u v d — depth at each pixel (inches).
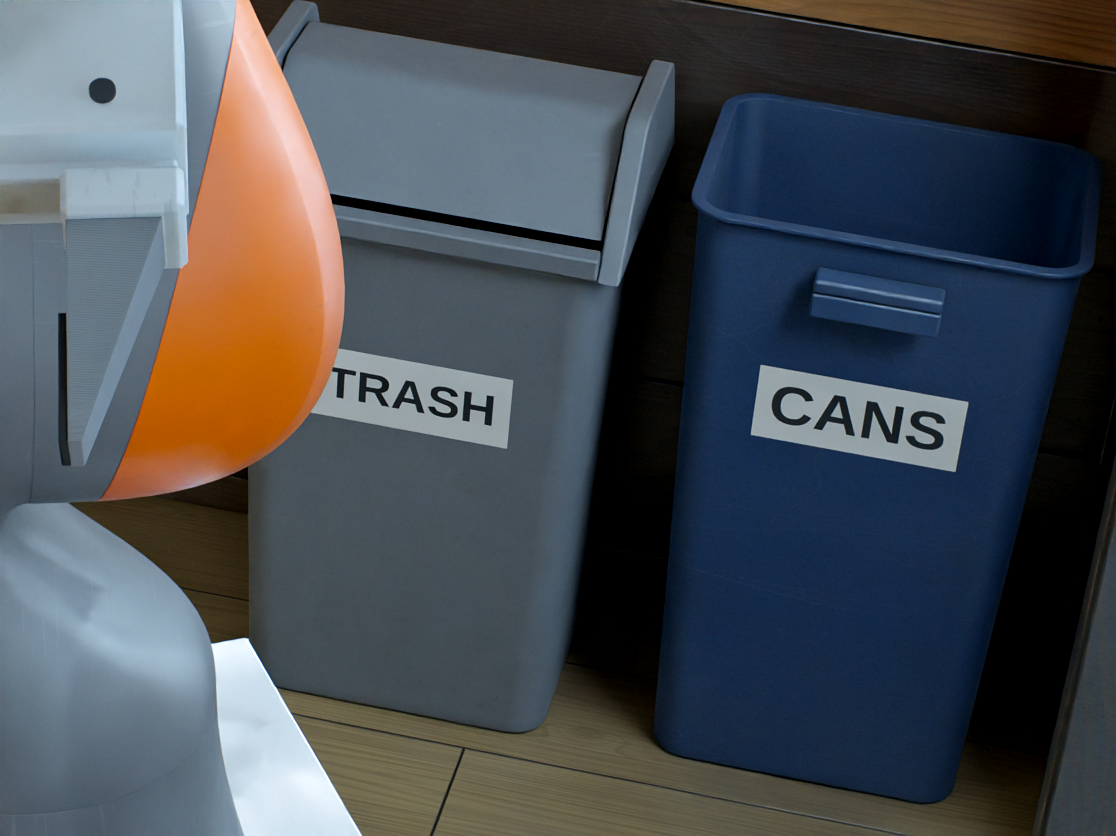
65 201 25.73
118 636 50.20
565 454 114.55
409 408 114.57
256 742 61.86
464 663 120.54
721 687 119.44
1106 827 114.07
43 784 49.40
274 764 61.30
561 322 111.25
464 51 114.28
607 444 124.44
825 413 111.79
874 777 120.26
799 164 118.20
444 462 115.61
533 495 115.58
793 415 112.11
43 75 26.01
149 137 25.98
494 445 114.68
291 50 112.92
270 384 47.29
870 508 113.63
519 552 117.13
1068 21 115.12
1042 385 109.77
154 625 51.04
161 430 46.61
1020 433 110.74
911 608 115.64
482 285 111.10
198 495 134.05
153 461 47.06
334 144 111.59
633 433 128.01
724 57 118.66
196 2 45.31
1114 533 107.72
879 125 116.80
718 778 120.90
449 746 121.07
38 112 25.83
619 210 109.62
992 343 108.88
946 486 112.44
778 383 111.52
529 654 119.76
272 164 46.43
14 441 45.94
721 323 110.72
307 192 47.15
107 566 51.23
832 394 111.30
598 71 113.86
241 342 46.56
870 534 114.24
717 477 114.28
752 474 113.90
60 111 25.85
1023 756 124.08
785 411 112.09
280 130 46.63
